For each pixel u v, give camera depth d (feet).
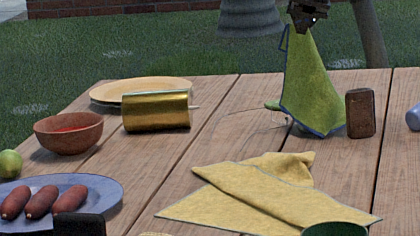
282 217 4.613
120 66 19.347
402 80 6.868
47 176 5.407
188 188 5.191
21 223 4.896
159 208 4.953
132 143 6.046
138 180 5.385
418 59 17.487
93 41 22.010
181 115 6.121
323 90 5.781
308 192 4.864
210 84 7.264
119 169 5.594
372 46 14.306
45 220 4.904
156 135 6.159
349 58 18.206
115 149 5.961
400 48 18.543
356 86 6.830
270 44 19.848
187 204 4.951
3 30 24.206
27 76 19.030
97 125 5.862
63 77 18.823
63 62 20.096
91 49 20.871
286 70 5.927
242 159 5.561
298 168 5.123
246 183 5.122
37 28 24.100
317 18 5.789
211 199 4.986
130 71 18.853
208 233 4.588
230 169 5.352
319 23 21.579
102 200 4.999
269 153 5.596
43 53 21.255
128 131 6.234
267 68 17.910
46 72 19.225
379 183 5.000
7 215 4.908
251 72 17.878
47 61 20.229
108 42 21.632
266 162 5.257
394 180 5.021
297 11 5.658
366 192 4.898
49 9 25.518
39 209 4.896
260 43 20.149
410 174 5.083
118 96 7.010
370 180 5.053
